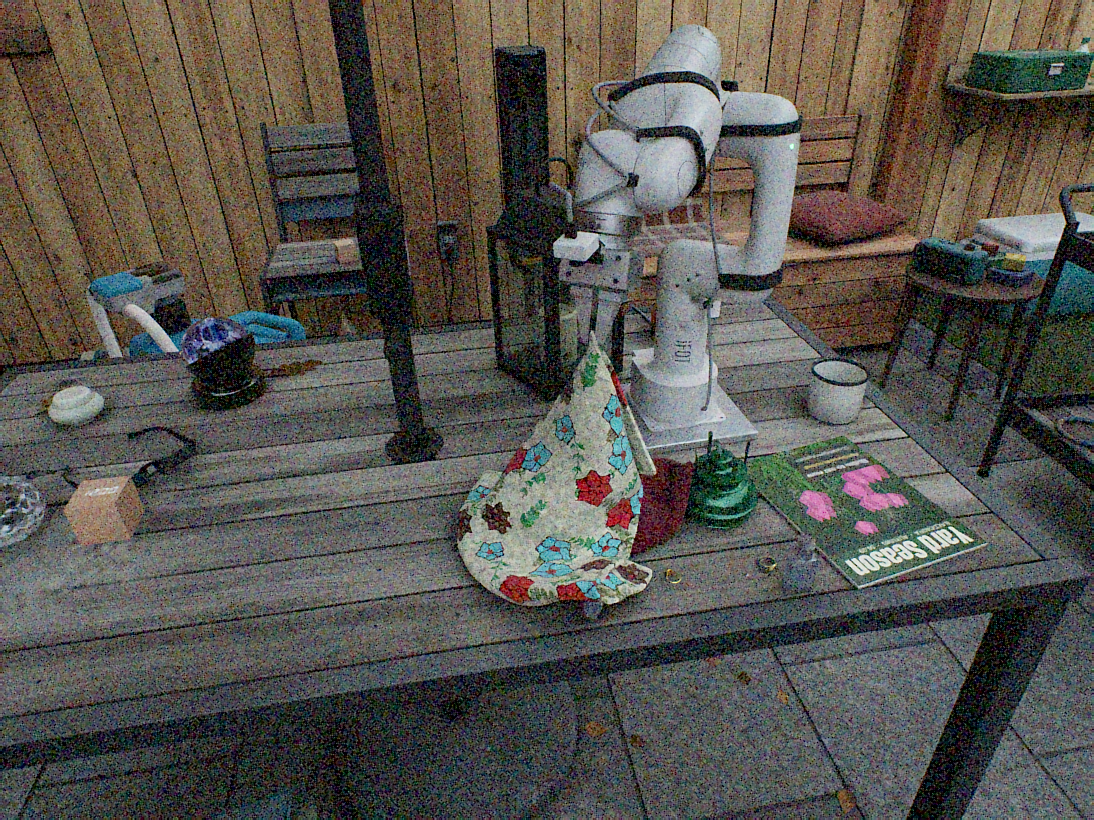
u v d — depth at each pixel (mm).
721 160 2959
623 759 1445
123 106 2568
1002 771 1398
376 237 915
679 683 1595
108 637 814
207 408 1235
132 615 837
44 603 858
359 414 1212
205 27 2485
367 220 902
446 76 2688
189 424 1201
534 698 1502
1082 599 1766
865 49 2870
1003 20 2916
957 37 2922
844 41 2856
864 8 2791
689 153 726
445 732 1424
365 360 1390
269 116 2662
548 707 1487
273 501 1014
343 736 1451
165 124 2619
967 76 2892
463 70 2687
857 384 1094
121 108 2570
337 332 3142
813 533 912
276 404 1249
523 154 2549
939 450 1068
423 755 1392
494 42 2657
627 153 725
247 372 1256
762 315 1504
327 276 2604
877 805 1349
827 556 877
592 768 1430
